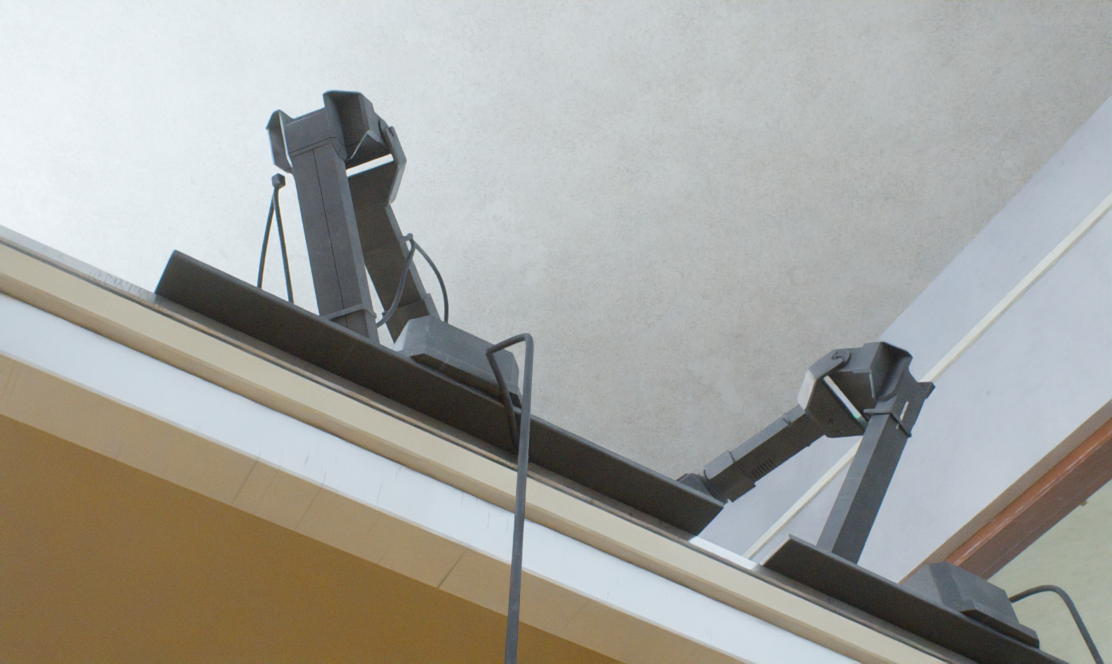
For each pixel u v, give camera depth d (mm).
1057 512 2480
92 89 2825
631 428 3469
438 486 605
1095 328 2467
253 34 2734
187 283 600
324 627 684
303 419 585
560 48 2745
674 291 3164
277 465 551
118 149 2924
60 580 662
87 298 553
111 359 544
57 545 644
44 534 639
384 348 627
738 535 3450
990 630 759
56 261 580
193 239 3084
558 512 628
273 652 699
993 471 2551
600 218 3027
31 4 2696
